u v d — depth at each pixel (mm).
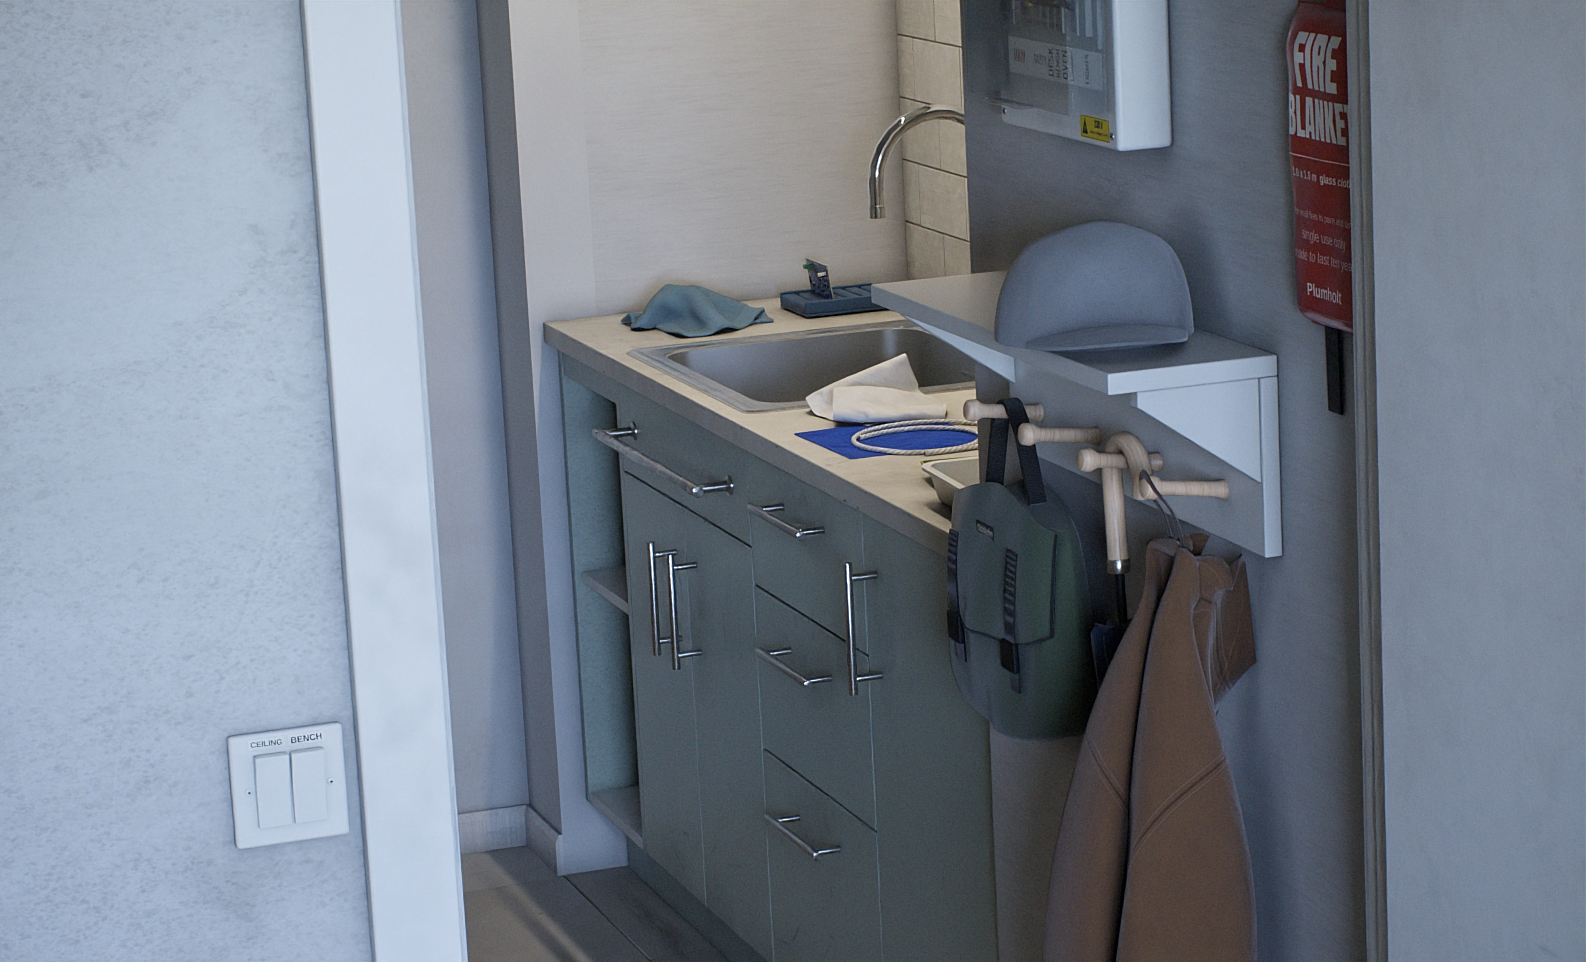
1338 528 3552
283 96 2841
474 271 6336
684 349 5858
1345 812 3605
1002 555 4117
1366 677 3341
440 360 6343
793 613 5213
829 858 5187
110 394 2838
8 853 2873
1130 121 3773
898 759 4883
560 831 6351
